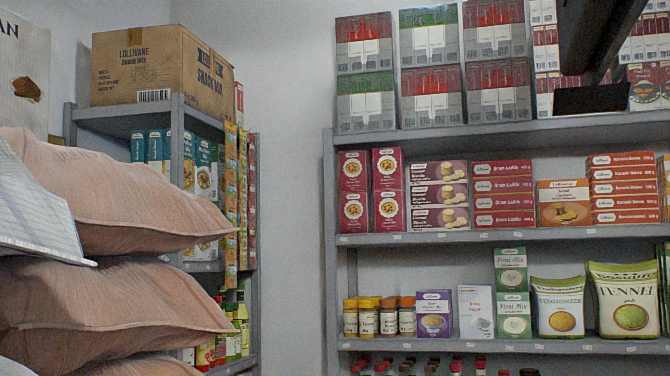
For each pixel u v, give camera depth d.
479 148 2.015
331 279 1.854
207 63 1.989
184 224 0.921
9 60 0.959
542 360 1.978
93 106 1.847
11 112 0.956
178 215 0.918
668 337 1.668
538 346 1.690
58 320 0.641
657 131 1.803
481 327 1.761
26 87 0.991
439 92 1.858
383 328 1.830
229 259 1.937
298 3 2.331
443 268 2.088
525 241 1.850
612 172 1.704
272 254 2.248
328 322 1.842
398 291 2.118
